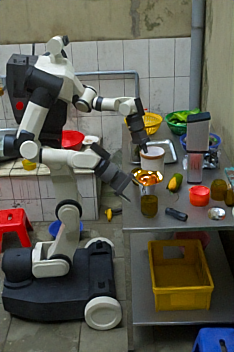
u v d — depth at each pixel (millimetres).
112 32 3338
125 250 1968
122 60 3433
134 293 2357
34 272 2427
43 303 2365
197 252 2490
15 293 2437
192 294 2328
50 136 2112
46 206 3310
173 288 2149
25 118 1832
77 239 2403
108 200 3609
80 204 2310
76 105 2348
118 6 3254
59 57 1989
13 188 3243
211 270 2495
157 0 3232
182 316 2199
